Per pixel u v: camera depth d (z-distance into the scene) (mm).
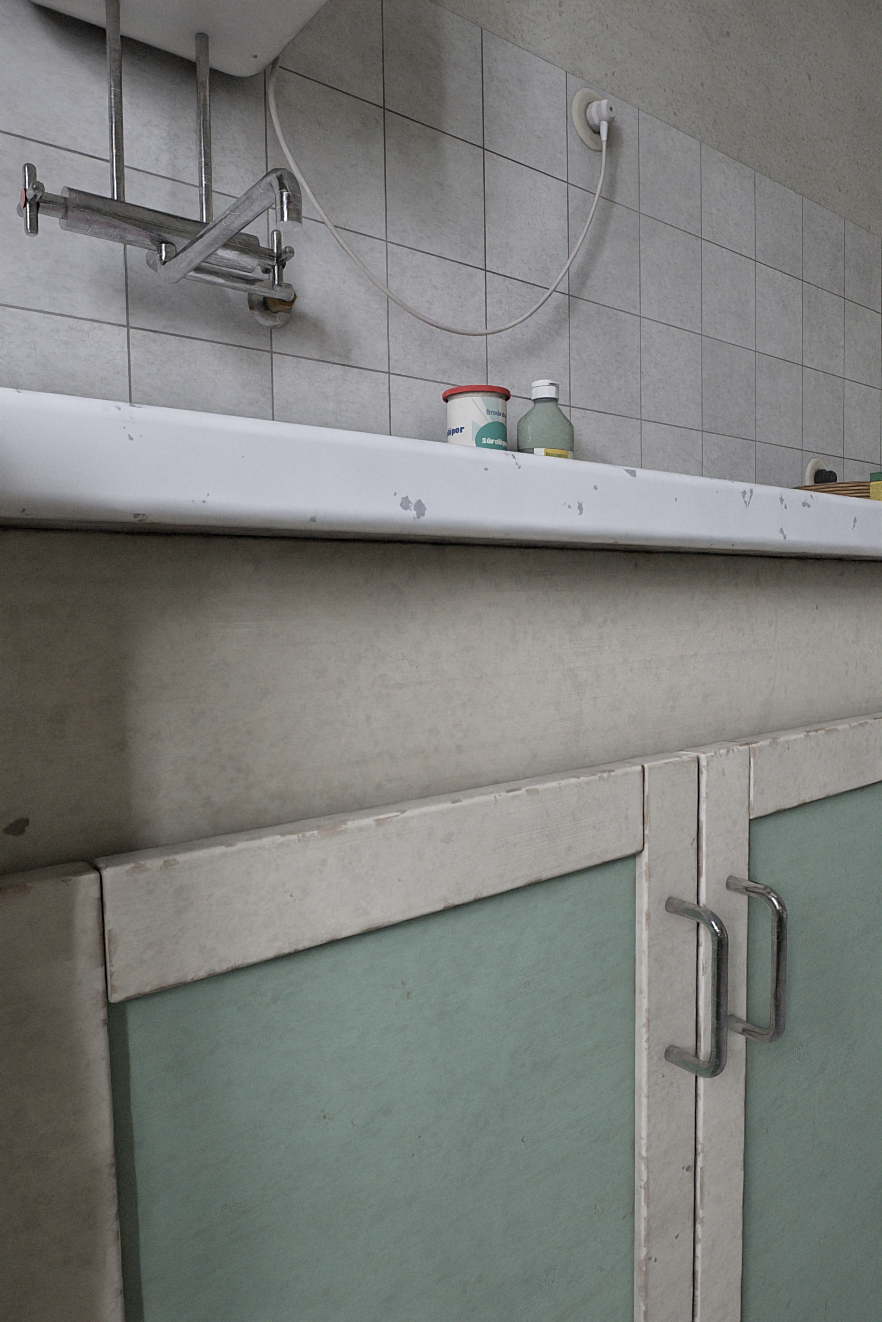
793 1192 620
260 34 773
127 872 307
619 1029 490
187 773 341
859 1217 687
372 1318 391
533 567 452
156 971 315
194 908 323
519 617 447
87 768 317
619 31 1224
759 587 582
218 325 872
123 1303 313
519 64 1104
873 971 680
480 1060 425
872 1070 687
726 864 535
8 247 751
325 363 950
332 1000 371
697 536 473
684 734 537
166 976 317
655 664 517
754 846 566
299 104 916
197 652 342
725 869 535
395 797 404
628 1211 502
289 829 354
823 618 635
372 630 392
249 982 346
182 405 853
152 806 333
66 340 784
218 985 338
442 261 1042
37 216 694
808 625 622
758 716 587
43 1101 292
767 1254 602
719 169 1373
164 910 316
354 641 386
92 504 277
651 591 512
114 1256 309
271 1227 357
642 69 1258
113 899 304
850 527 575
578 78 1171
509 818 420
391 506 347
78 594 313
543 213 1141
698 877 523
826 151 1579
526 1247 451
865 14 1651
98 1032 303
